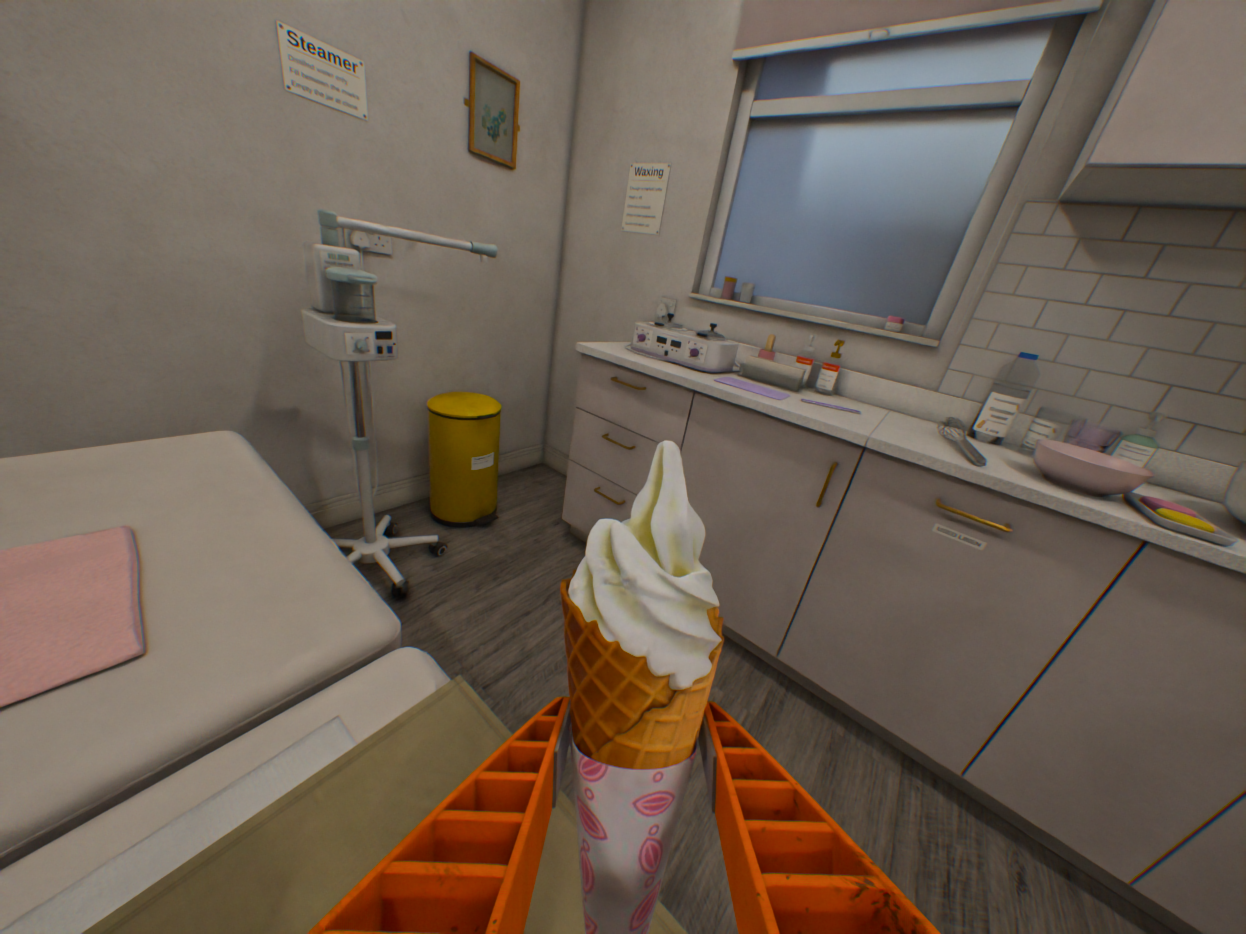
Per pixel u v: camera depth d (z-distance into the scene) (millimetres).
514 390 2148
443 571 1525
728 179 1561
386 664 418
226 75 1043
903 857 947
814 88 1359
